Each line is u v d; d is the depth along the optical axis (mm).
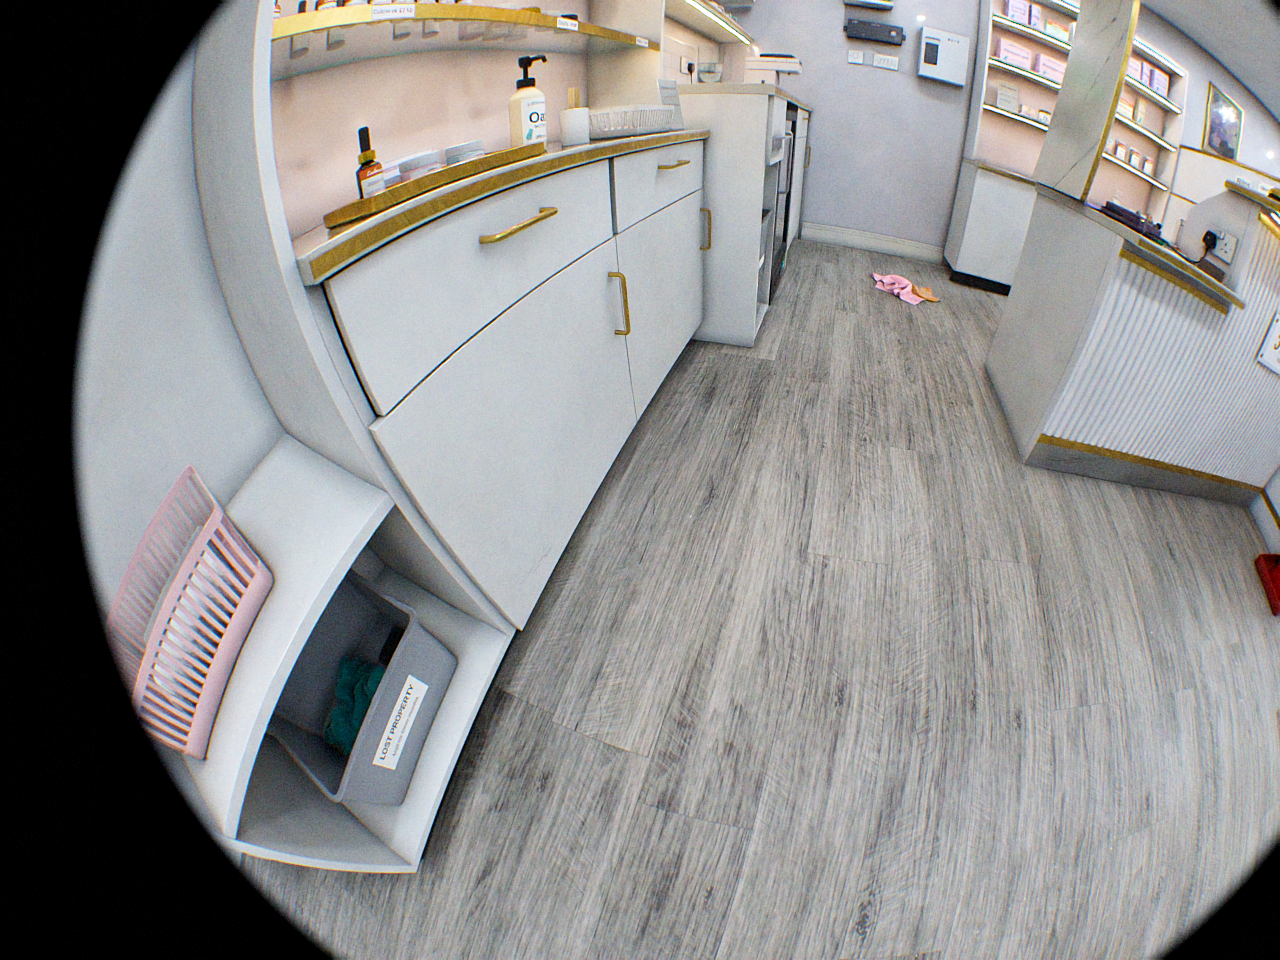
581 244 636
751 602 798
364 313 274
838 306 1833
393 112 427
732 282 1371
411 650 422
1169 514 939
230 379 272
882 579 841
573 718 584
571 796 470
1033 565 849
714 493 1008
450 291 385
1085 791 407
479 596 526
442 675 487
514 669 634
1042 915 217
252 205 136
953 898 312
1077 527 929
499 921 234
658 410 1230
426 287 348
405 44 358
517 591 602
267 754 176
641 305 938
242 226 151
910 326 1740
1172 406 831
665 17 1199
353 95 322
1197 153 1064
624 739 568
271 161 123
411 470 369
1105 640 664
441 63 467
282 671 171
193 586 107
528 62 434
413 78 426
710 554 879
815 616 777
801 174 2216
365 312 275
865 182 2293
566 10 708
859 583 834
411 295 329
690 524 936
